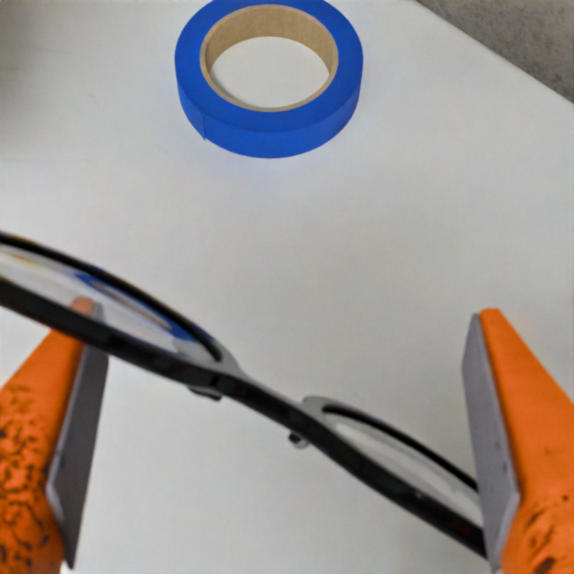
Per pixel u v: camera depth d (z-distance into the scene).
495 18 0.698
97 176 0.558
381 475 0.147
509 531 0.133
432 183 0.560
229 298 0.523
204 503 0.471
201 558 0.458
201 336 0.165
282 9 0.586
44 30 0.608
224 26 0.584
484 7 0.699
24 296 0.134
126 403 0.494
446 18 0.735
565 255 0.539
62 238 0.538
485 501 0.144
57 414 0.138
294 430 0.153
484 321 0.155
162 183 0.556
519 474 0.132
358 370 0.504
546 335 0.516
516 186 0.560
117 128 0.574
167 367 0.141
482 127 0.579
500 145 0.573
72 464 0.138
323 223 0.546
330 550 0.461
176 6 0.619
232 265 0.532
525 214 0.551
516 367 0.146
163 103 0.583
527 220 0.549
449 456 0.484
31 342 0.509
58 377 0.143
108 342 0.137
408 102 0.587
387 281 0.529
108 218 0.545
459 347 0.512
